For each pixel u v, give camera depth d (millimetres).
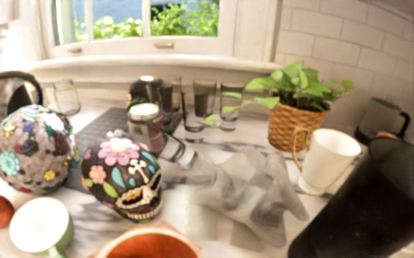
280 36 471
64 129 284
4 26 535
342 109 550
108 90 680
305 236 180
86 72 638
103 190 200
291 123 376
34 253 138
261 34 472
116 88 677
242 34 487
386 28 366
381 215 90
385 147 142
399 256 164
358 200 113
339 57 463
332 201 154
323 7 394
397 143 135
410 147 127
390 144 139
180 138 470
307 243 168
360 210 109
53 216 220
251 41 490
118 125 508
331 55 466
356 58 449
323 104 401
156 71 593
